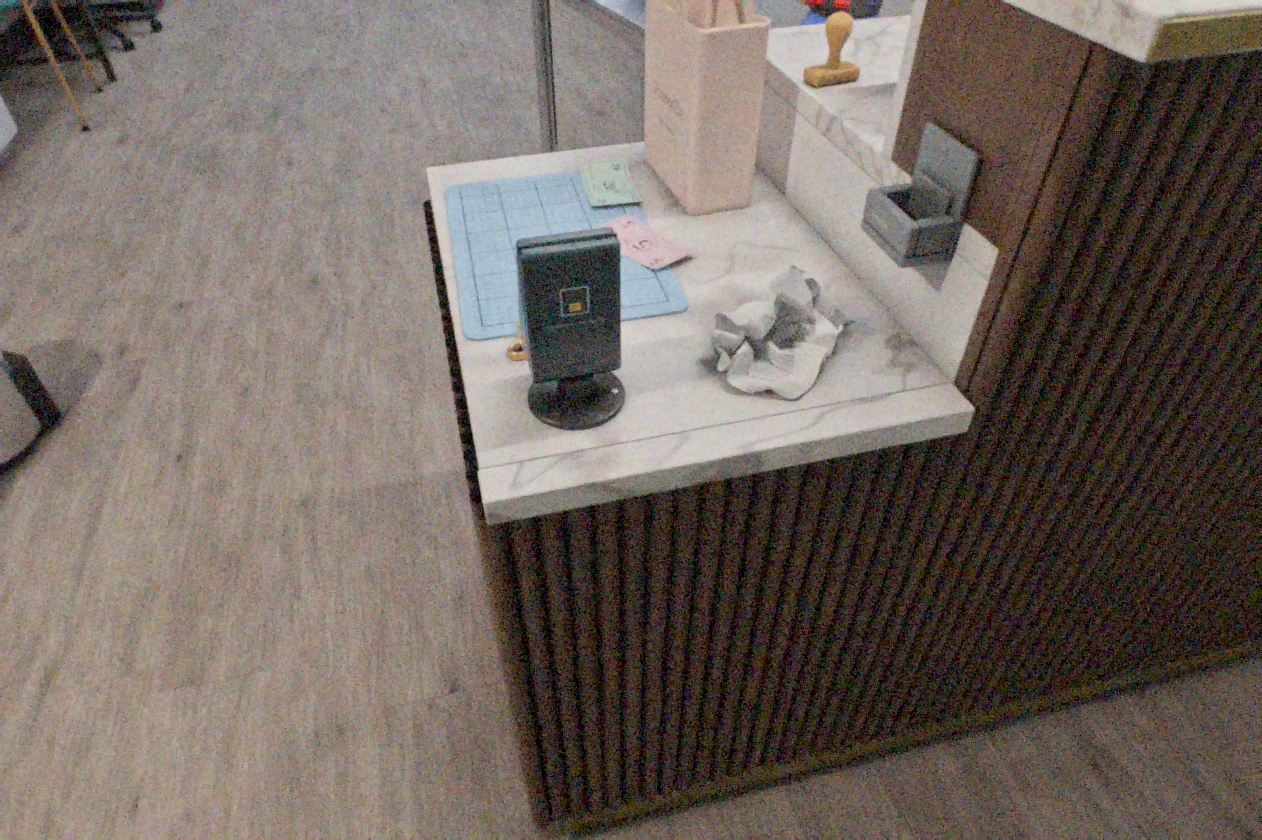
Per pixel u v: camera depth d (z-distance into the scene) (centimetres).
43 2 418.4
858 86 95.0
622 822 119.6
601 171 109.7
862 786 122.9
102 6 427.2
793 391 74.2
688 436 70.9
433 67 370.0
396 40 400.8
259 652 142.3
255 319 219.9
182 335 214.9
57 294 231.2
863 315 84.2
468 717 132.5
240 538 161.9
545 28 222.7
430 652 141.7
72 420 189.9
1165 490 92.7
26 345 212.8
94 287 233.7
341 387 197.2
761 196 104.7
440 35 405.6
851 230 89.5
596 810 111.6
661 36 97.6
